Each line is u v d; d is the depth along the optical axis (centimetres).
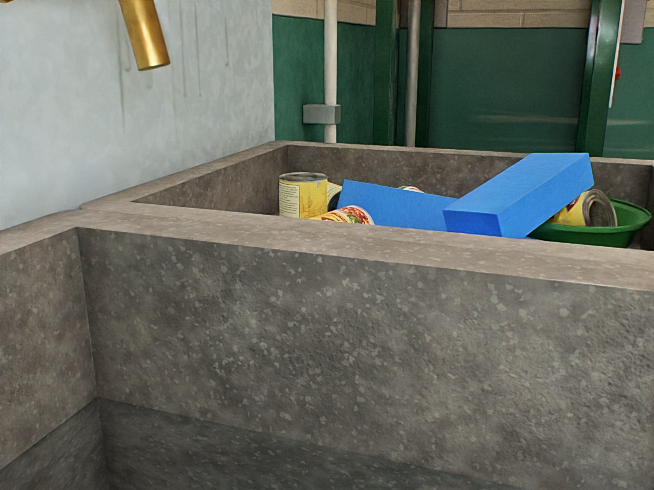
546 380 51.9
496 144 214.3
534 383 52.3
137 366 66.5
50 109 67.0
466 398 54.8
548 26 198.8
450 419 55.9
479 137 215.5
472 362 53.6
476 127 214.9
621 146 201.5
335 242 58.5
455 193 109.1
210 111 98.3
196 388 64.6
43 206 67.5
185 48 90.0
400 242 58.5
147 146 83.9
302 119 140.1
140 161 82.8
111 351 67.1
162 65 41.4
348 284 55.5
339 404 59.3
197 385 64.5
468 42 208.1
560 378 51.4
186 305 62.1
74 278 64.4
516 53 204.1
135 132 81.1
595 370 50.3
